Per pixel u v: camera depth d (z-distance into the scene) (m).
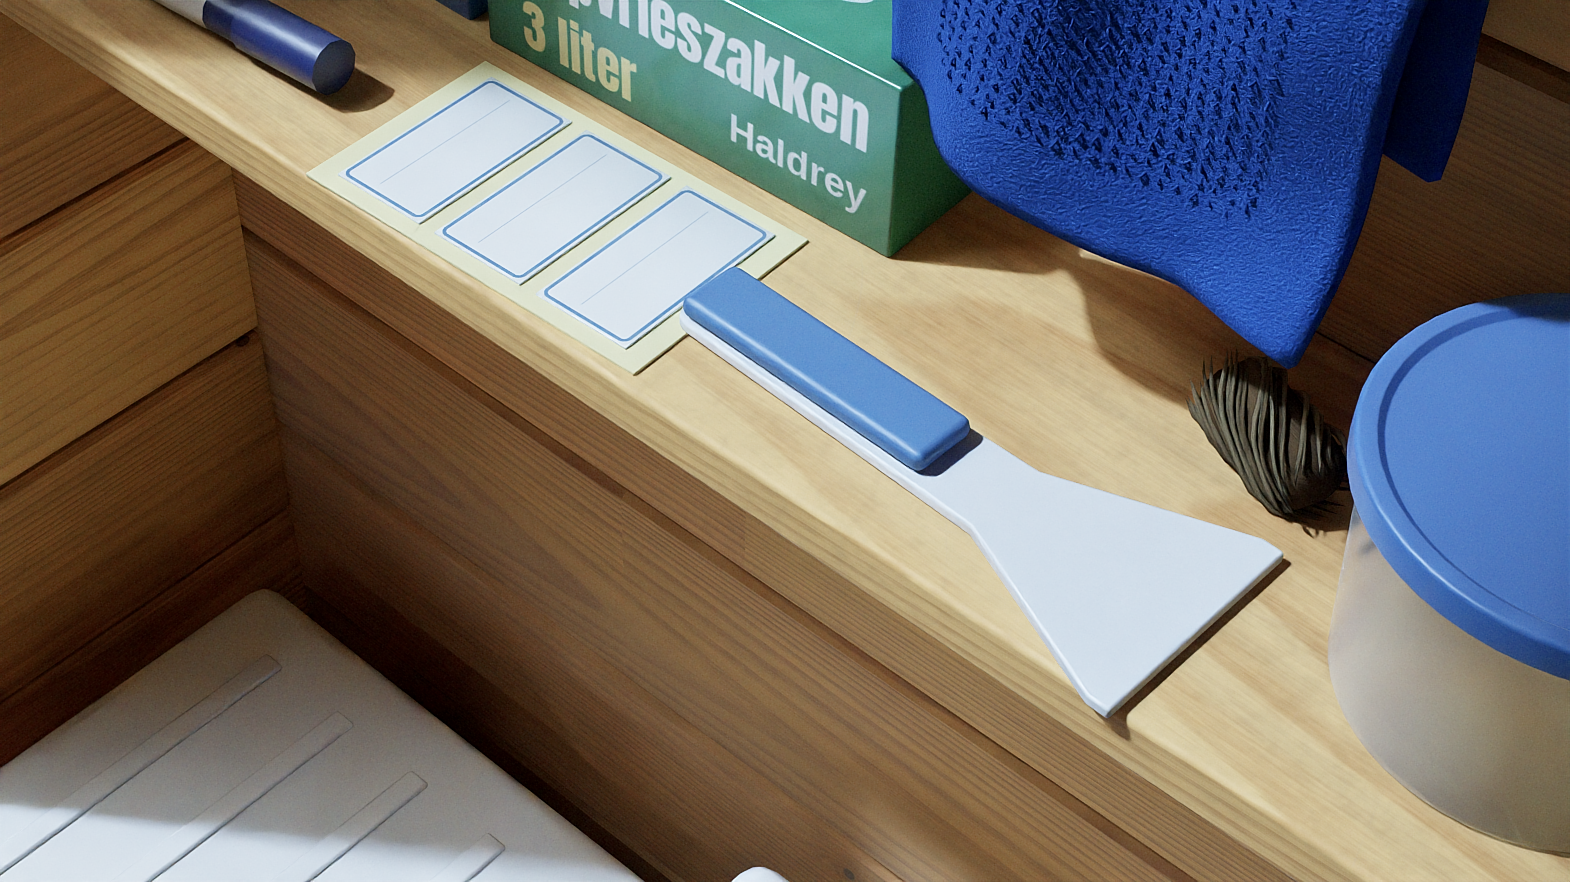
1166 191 0.579
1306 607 0.588
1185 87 0.557
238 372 1.133
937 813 0.941
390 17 0.754
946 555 0.597
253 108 0.719
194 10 0.734
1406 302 0.635
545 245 0.674
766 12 0.658
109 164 1.003
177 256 1.062
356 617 1.236
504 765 1.207
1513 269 0.605
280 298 1.097
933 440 0.610
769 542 0.919
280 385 1.148
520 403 0.995
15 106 0.949
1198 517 0.608
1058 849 0.895
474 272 0.667
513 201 0.688
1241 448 0.607
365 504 1.154
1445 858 0.536
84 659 1.153
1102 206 0.588
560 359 0.652
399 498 1.124
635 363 0.642
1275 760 0.554
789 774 1.007
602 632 1.055
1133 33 0.558
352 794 1.055
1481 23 0.512
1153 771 0.565
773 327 0.638
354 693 1.096
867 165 0.660
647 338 0.649
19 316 1.007
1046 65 0.572
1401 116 0.536
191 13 0.735
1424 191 0.611
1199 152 0.566
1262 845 0.551
